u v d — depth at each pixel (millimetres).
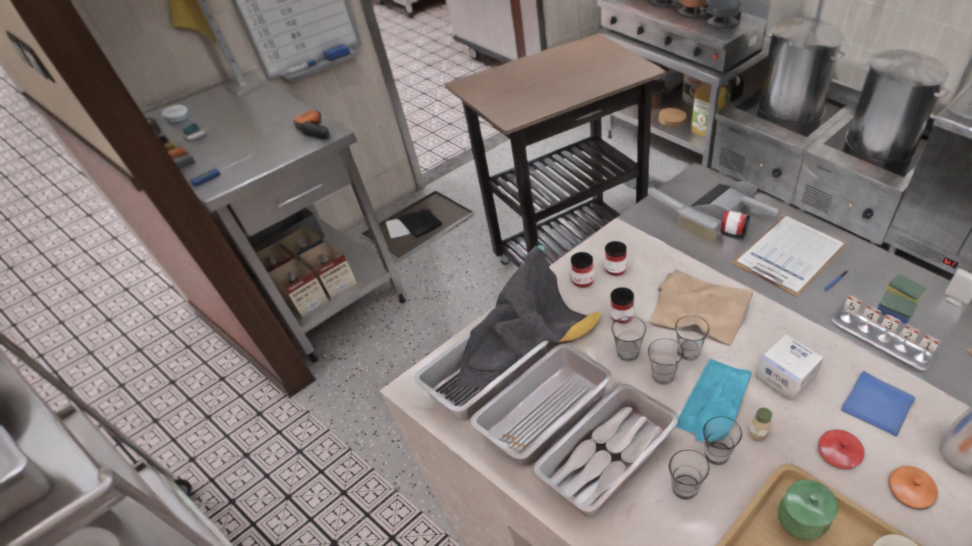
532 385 1444
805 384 1484
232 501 2266
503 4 3820
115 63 2129
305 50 2582
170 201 1817
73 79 1506
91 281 2936
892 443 1407
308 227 2773
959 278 1653
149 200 1789
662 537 1252
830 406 1465
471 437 1382
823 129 3106
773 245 1811
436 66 4333
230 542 2170
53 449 1353
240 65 2432
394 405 1446
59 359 2643
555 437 1373
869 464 1371
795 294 1689
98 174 2091
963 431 1306
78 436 1764
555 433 1359
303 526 2216
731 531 1234
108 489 1196
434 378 1445
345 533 2206
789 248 1805
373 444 2433
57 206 3270
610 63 2451
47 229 3155
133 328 2763
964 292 1669
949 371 1544
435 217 3250
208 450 2393
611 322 1607
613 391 1388
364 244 3154
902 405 1464
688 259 1767
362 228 3231
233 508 2249
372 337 2772
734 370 1518
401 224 3212
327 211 3070
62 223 3187
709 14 3028
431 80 4209
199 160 2082
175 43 2232
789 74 2954
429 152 3676
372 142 3064
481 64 4370
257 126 2220
